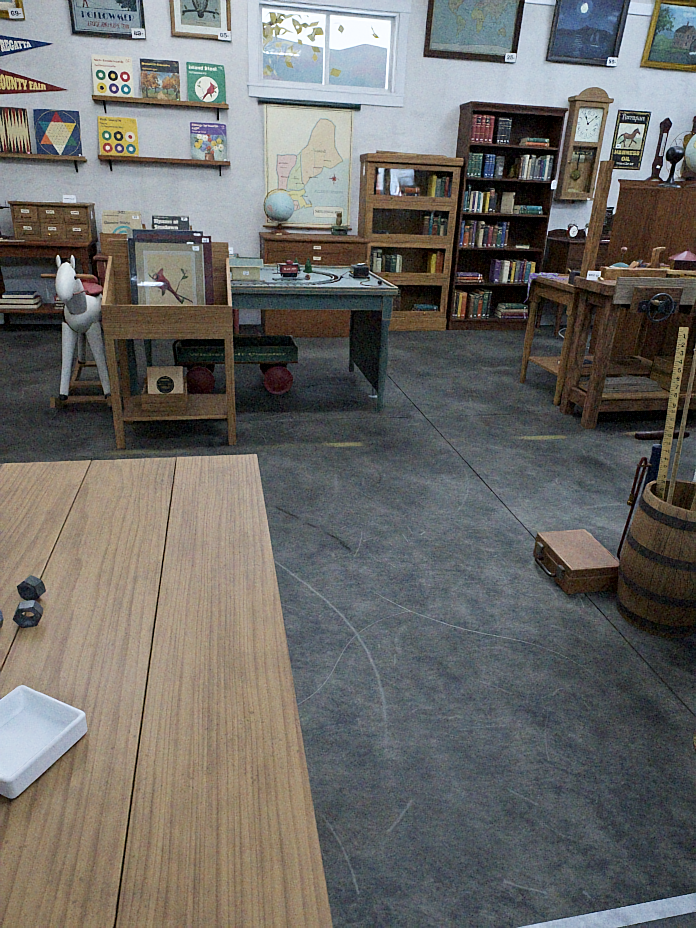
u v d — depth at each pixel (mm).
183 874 506
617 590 2138
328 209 5918
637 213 4930
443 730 1629
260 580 886
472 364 5114
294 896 494
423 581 2246
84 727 622
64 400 3659
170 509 1066
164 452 3212
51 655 731
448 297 6301
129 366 3528
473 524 2647
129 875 504
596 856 1334
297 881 505
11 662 718
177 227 5543
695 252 4454
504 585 2244
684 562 1888
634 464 3320
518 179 5884
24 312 5367
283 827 547
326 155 5733
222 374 4554
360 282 3822
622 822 1409
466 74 5713
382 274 5970
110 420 3602
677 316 4627
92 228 5417
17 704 646
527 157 5855
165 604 827
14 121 5188
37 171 5377
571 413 4037
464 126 5732
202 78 5317
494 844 1349
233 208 5783
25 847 521
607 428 3823
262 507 1085
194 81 5311
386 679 1790
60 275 3255
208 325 3076
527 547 2493
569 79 5896
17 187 5395
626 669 1869
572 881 1283
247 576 893
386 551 2422
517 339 6069
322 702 1700
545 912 1225
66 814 550
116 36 5085
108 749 614
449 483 3010
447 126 5855
